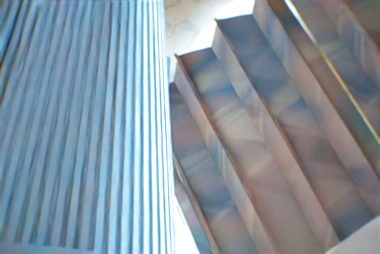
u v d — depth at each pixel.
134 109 0.101
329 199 0.729
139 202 0.086
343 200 0.729
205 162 0.850
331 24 0.814
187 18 0.891
